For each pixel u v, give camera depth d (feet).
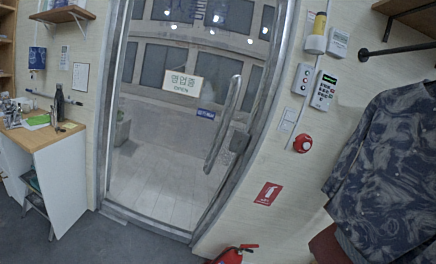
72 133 2.780
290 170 1.867
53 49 2.926
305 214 1.875
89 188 3.767
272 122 1.836
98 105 3.024
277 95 1.780
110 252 3.010
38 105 3.635
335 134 1.418
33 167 3.111
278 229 2.169
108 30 2.513
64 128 2.783
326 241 1.380
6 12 3.023
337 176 1.287
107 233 3.499
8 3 3.004
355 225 0.806
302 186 1.820
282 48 1.602
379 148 0.763
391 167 0.599
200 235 3.117
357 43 0.958
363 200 0.813
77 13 2.080
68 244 2.947
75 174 3.197
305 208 1.858
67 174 2.919
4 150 2.611
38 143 2.106
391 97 0.665
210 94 2.338
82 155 3.298
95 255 2.860
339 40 1.045
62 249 2.784
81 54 2.698
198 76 2.262
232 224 2.543
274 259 2.357
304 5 1.166
